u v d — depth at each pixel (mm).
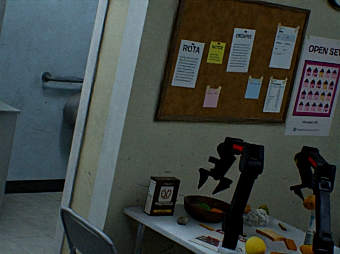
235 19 3910
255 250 3351
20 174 6085
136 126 3701
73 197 3902
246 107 4135
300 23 4235
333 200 4914
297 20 4213
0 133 5008
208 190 4141
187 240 3503
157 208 3743
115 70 3697
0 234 5211
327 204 3490
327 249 3414
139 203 3846
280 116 4334
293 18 4188
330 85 4575
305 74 4400
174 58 3719
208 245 3482
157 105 3751
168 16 3647
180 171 3969
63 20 5964
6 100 5829
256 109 4190
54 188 6329
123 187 3750
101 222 3748
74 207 3895
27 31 5787
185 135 3924
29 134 6041
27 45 5819
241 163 3350
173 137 3875
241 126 4174
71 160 3899
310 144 4605
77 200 3880
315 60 4424
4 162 5085
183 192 4024
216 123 4045
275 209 4555
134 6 3613
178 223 3688
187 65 3783
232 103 4058
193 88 3850
